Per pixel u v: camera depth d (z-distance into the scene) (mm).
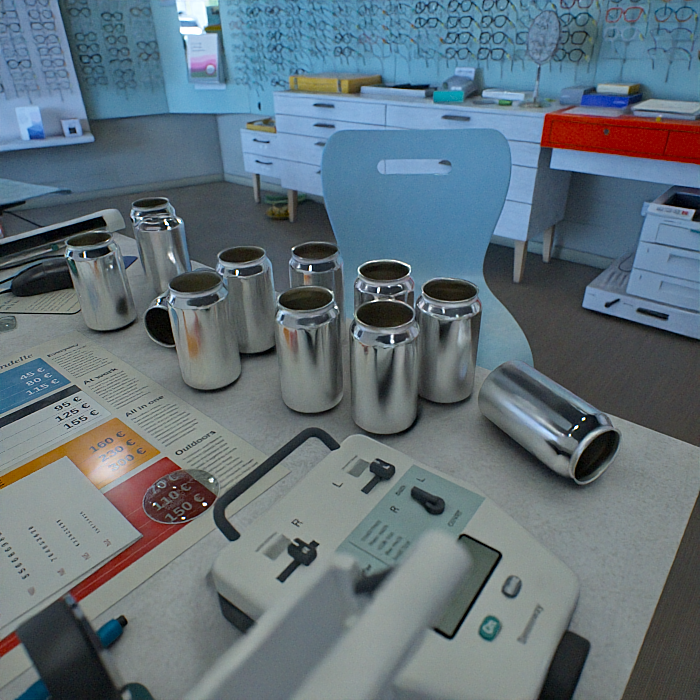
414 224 1306
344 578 181
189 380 596
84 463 509
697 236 1963
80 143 3877
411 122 2602
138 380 627
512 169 2372
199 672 343
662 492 463
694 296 2055
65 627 234
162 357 671
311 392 542
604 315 2321
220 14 3614
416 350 493
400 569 141
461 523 369
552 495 463
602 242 2707
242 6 3548
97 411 578
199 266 921
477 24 2553
